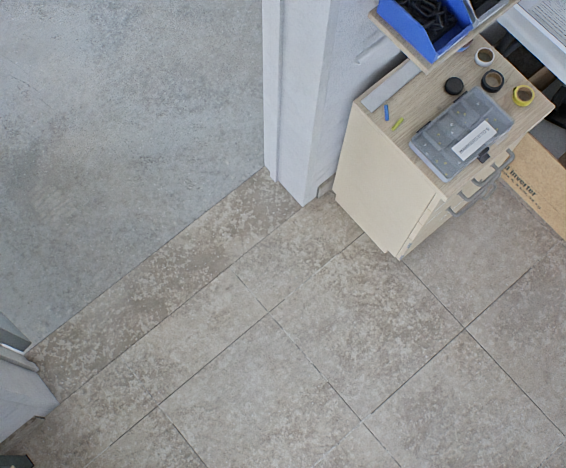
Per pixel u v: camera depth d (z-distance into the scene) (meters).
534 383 2.337
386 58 1.875
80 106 2.603
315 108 1.799
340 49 1.603
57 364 2.332
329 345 2.363
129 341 2.357
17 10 2.716
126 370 2.329
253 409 2.300
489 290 2.426
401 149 1.811
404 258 2.454
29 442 2.260
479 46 1.901
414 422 2.295
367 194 2.210
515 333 2.384
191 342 2.359
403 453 2.267
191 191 2.513
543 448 2.278
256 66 2.661
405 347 2.365
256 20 2.719
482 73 1.878
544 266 2.453
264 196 2.512
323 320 2.387
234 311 2.392
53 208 2.488
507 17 1.885
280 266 2.439
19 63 2.650
